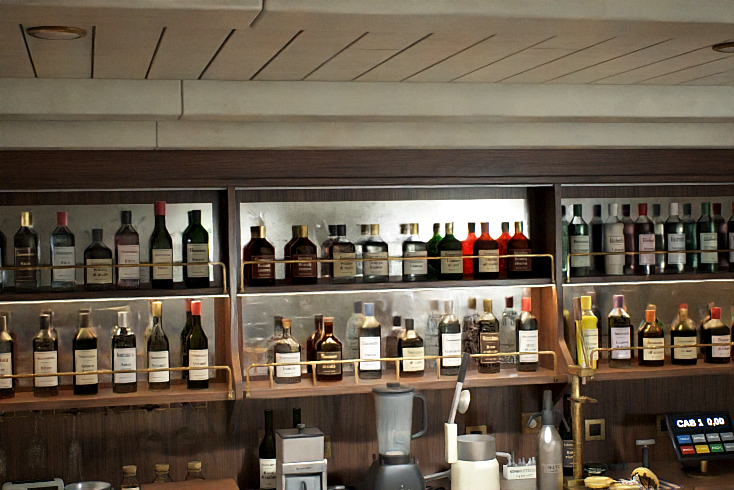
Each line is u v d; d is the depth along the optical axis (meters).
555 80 2.456
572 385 4.099
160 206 3.988
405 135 3.324
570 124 3.441
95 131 3.123
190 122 3.182
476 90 2.478
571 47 2.012
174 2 1.242
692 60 2.199
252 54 2.021
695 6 1.384
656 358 4.335
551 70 2.300
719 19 1.392
